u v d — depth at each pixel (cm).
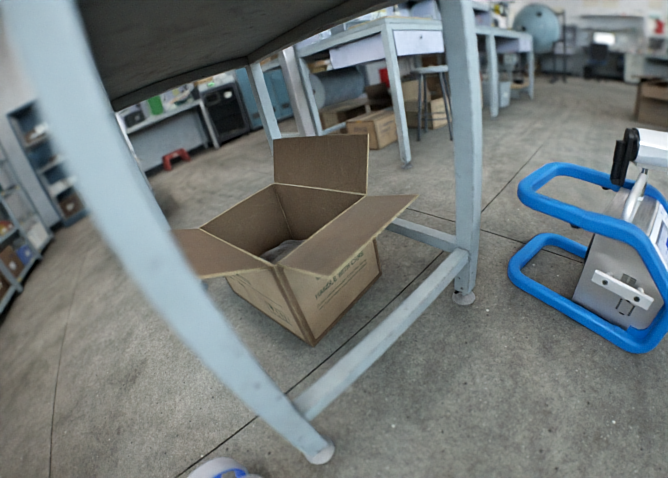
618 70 411.5
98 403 57.5
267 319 76.2
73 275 138.0
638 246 34.6
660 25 299.4
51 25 8.1
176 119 379.7
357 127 185.5
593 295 49.0
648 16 319.1
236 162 261.8
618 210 42.6
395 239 95.4
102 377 65.7
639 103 159.7
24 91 208.3
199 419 52.7
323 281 62.4
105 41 22.9
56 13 8.0
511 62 296.5
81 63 10.2
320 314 64.2
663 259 34.1
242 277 70.3
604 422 33.9
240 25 41.8
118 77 40.4
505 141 159.6
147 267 16.9
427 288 50.5
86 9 14.5
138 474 41.2
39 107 9.4
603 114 193.9
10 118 206.1
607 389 38.3
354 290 72.8
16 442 44.1
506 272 71.2
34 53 8.1
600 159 116.8
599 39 427.4
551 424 37.7
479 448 38.8
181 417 53.3
